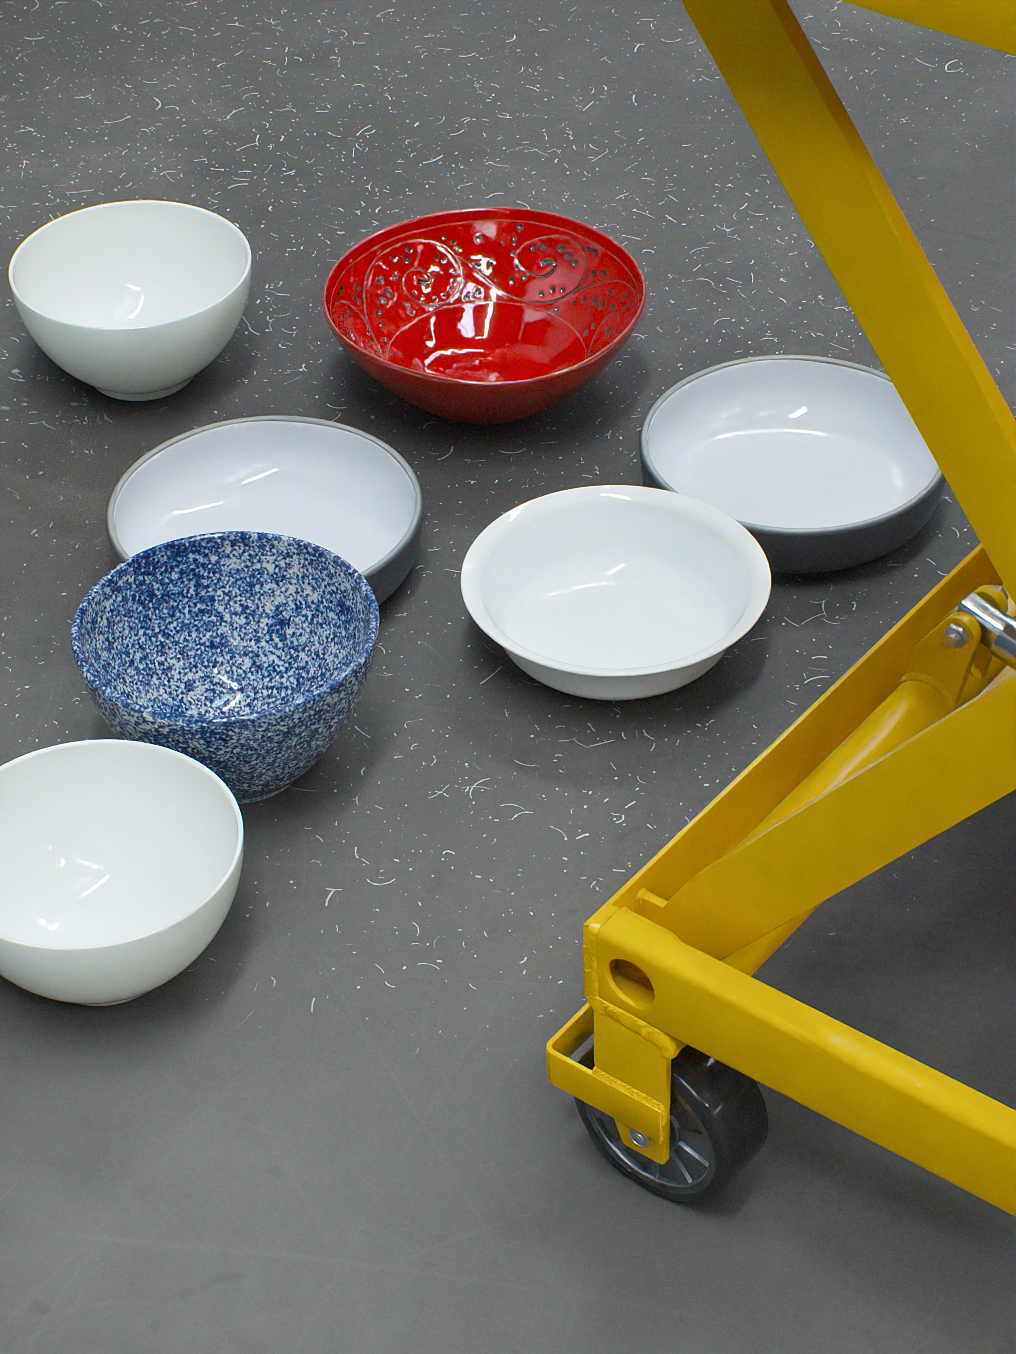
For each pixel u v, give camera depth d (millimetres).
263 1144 1330
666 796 1501
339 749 1534
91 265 1813
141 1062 1370
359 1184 1312
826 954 1414
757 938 1200
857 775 1113
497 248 1811
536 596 1608
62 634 1610
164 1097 1353
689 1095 1248
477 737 1539
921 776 1092
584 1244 1284
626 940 1215
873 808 1117
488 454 1729
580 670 1504
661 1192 1298
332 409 1767
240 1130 1337
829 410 1730
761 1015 1183
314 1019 1388
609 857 1468
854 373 1717
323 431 1684
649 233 1911
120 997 1361
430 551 1660
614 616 1598
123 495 1643
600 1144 1307
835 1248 1279
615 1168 1316
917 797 1099
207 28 2134
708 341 1814
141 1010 1395
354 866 1467
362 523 1666
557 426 1749
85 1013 1394
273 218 1934
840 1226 1288
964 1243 1280
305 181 1969
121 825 1442
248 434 1690
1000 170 1962
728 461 1706
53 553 1665
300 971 1412
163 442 1745
